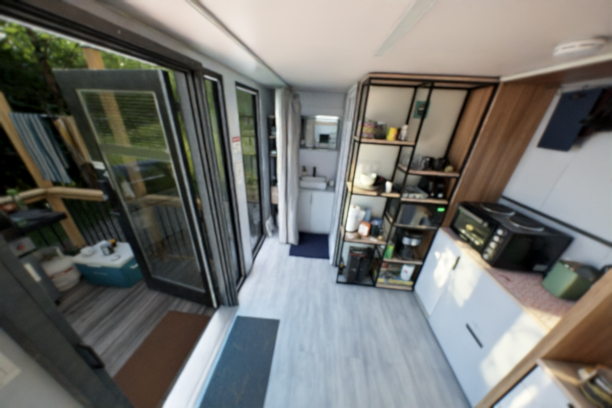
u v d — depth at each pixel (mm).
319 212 3064
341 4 582
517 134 1434
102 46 675
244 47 970
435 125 1741
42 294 516
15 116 1730
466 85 1502
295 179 2508
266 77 1792
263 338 1678
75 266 2035
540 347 823
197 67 1047
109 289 2052
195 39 935
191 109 1150
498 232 1242
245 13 666
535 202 1384
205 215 1486
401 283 2207
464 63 1069
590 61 872
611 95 995
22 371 530
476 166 1557
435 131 1762
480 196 1660
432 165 1683
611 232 1018
